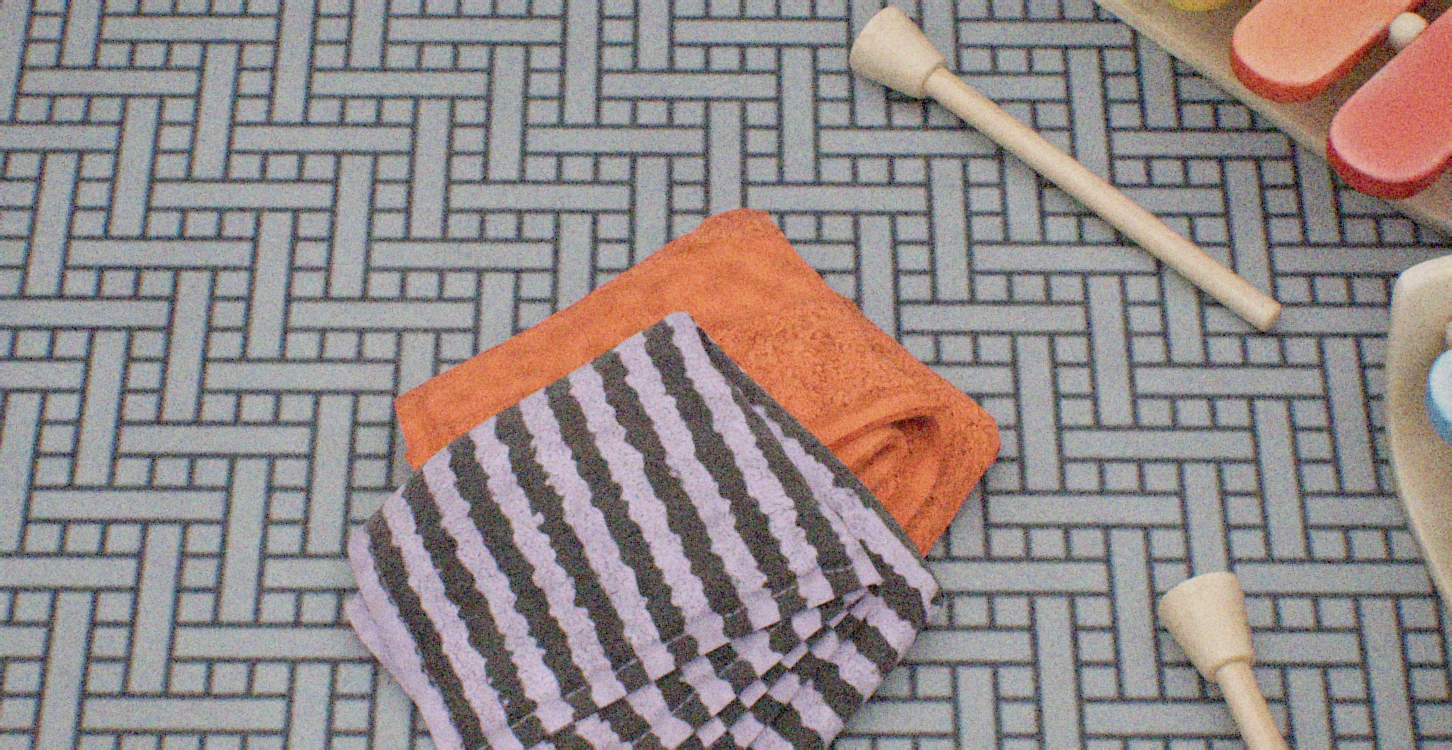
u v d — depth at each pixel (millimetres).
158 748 892
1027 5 1060
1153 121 1030
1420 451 936
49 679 905
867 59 1023
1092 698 904
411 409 936
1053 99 1036
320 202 1008
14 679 904
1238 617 896
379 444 953
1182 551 933
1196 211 1009
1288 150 1024
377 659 909
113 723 896
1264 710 885
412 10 1056
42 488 943
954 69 1043
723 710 880
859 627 893
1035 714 901
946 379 969
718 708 877
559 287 989
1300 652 913
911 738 896
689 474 889
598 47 1047
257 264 993
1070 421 960
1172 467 951
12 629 914
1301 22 979
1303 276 994
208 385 965
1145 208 1009
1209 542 935
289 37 1049
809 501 887
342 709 900
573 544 886
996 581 927
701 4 1059
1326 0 984
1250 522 939
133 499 941
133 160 1017
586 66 1042
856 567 882
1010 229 1004
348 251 996
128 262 993
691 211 1007
